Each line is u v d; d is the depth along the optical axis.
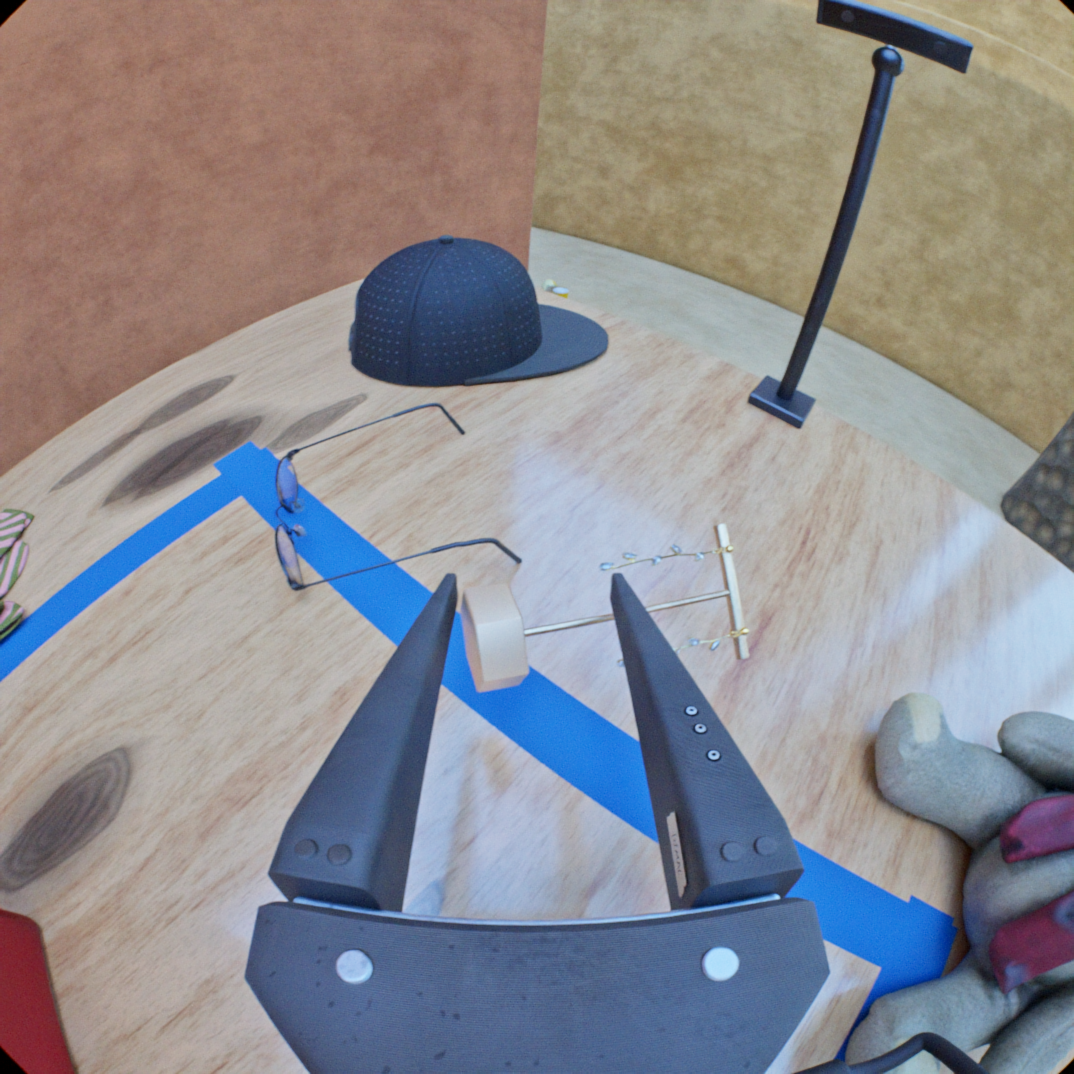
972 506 0.394
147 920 0.143
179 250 0.545
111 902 0.143
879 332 2.513
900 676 0.266
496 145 0.905
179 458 0.357
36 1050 0.059
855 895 0.178
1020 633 0.290
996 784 0.171
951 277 2.008
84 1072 0.072
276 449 0.369
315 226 0.715
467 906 0.179
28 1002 0.075
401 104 0.677
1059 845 0.114
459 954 0.057
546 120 2.913
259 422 0.393
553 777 0.224
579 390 0.448
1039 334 1.788
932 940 0.153
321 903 0.073
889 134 1.740
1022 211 1.483
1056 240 1.425
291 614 0.271
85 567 0.274
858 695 0.257
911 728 0.197
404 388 0.434
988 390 2.200
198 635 0.254
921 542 0.351
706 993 0.050
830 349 2.486
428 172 0.825
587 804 0.215
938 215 1.850
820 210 2.298
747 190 2.496
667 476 0.375
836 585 0.314
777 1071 0.121
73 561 0.276
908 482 0.405
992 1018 0.091
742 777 0.093
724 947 0.056
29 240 0.342
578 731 0.240
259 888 0.170
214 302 0.645
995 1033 0.087
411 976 0.053
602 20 2.157
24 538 0.283
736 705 0.253
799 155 2.154
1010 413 2.159
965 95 1.299
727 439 0.416
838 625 0.291
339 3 0.452
